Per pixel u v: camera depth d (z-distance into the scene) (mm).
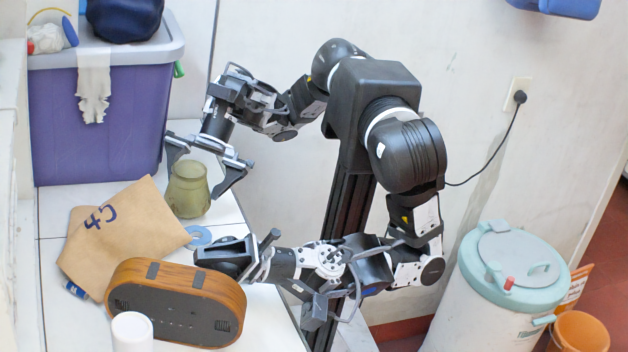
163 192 1161
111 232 945
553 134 1920
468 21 1546
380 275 959
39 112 1003
